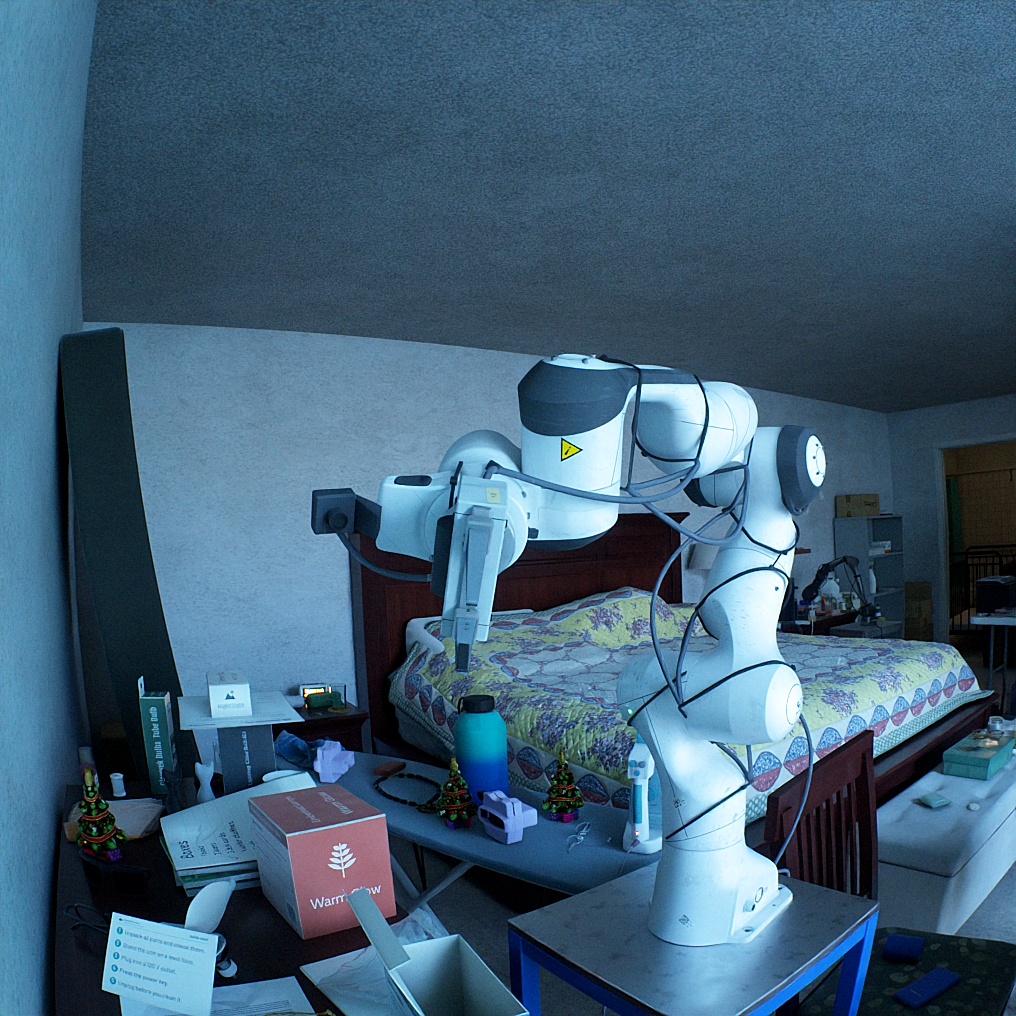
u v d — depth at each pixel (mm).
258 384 3330
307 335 3476
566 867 1184
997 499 8414
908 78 1323
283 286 2795
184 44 1182
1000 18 991
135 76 1249
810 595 4891
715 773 829
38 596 1289
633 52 1373
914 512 6251
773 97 1515
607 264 2764
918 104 1429
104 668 2836
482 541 502
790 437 894
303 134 1658
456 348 3933
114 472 1763
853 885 1257
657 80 1485
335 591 3483
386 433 3683
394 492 600
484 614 559
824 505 5736
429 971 520
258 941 721
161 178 1754
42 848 829
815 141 1712
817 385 5180
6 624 842
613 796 1935
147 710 1233
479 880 2615
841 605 5265
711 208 2218
